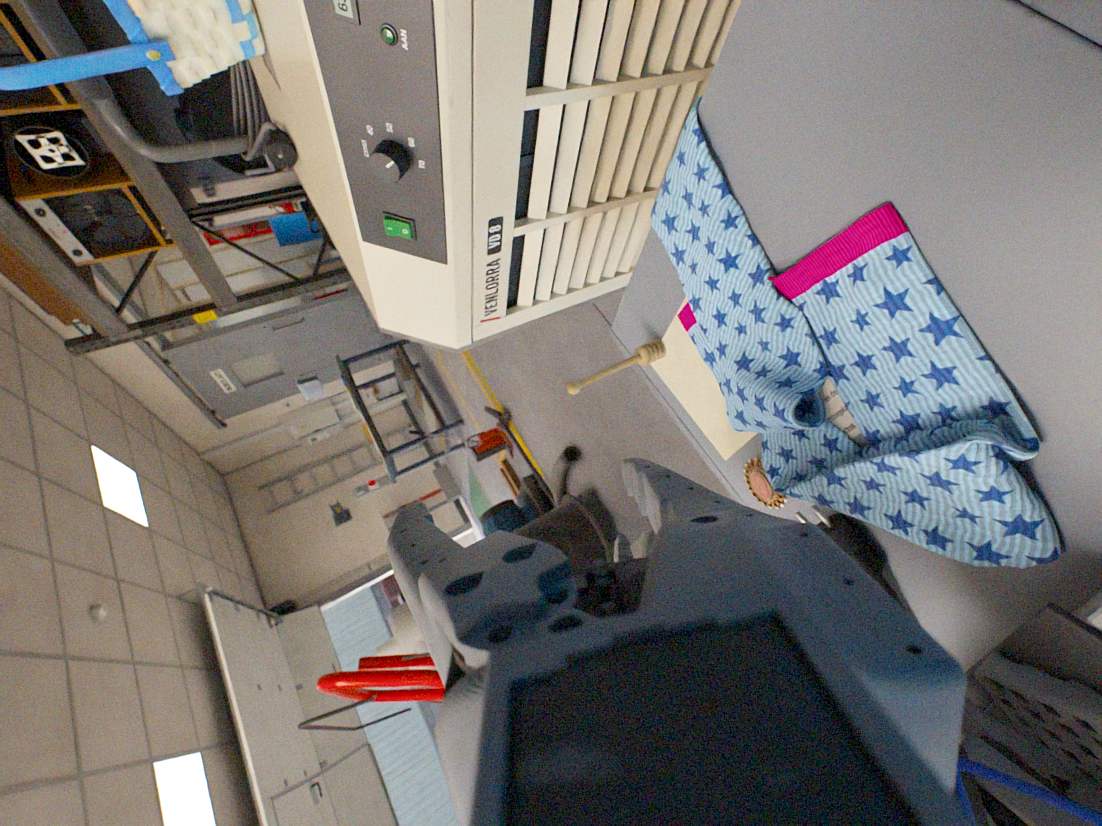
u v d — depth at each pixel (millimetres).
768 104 295
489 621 68
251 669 4413
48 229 2508
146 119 3141
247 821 3650
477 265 540
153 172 2489
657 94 496
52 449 3347
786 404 321
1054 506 252
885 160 254
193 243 2860
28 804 2128
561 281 662
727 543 72
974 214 232
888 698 57
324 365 6051
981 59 211
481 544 87
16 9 1884
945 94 225
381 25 339
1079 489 240
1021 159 212
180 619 3954
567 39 392
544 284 646
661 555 72
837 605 67
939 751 60
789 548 80
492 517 3306
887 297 273
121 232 2687
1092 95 190
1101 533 240
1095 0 182
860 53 246
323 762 5059
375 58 359
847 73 254
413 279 552
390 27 338
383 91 377
